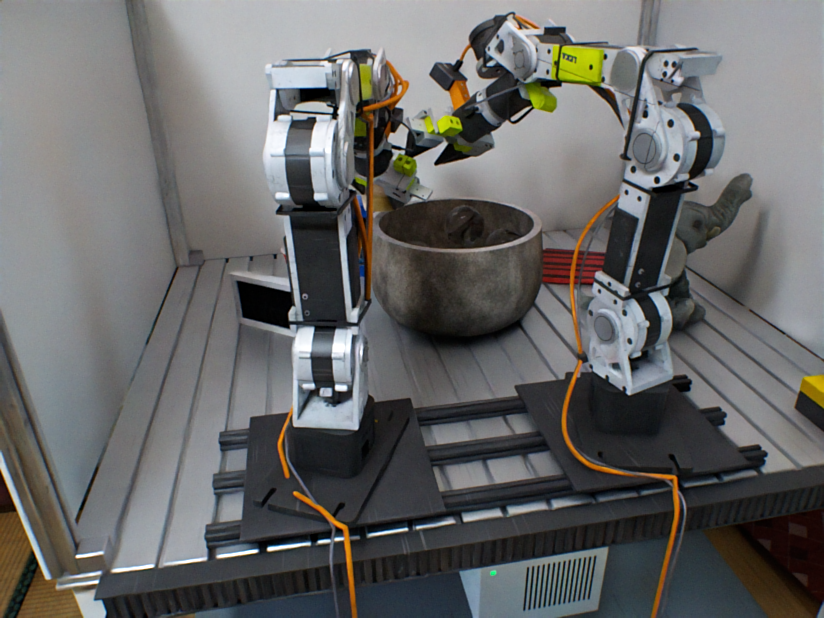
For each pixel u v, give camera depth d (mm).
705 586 1266
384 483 750
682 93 685
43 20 788
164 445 864
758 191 1135
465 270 1009
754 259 1164
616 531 741
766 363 1016
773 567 1574
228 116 1352
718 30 1195
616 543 747
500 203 1226
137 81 1242
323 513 689
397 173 965
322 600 1262
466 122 928
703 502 747
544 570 1144
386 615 1228
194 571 674
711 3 1207
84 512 752
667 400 887
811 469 792
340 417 726
